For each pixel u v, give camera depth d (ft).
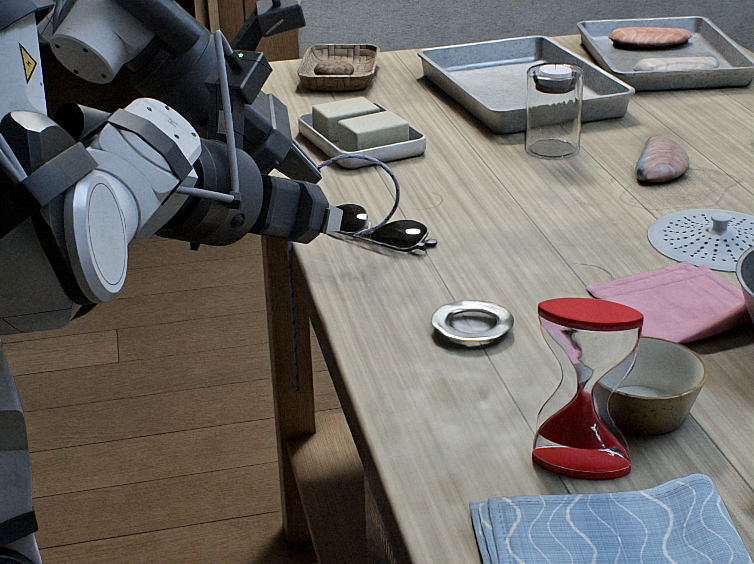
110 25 3.612
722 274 3.939
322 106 5.083
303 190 3.578
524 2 11.152
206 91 3.767
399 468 3.044
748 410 3.241
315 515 6.139
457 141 5.049
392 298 3.841
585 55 6.067
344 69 5.650
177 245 10.742
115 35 3.621
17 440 3.491
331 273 4.004
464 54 5.866
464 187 4.618
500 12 11.143
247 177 3.370
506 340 3.594
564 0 11.231
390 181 4.685
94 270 2.227
